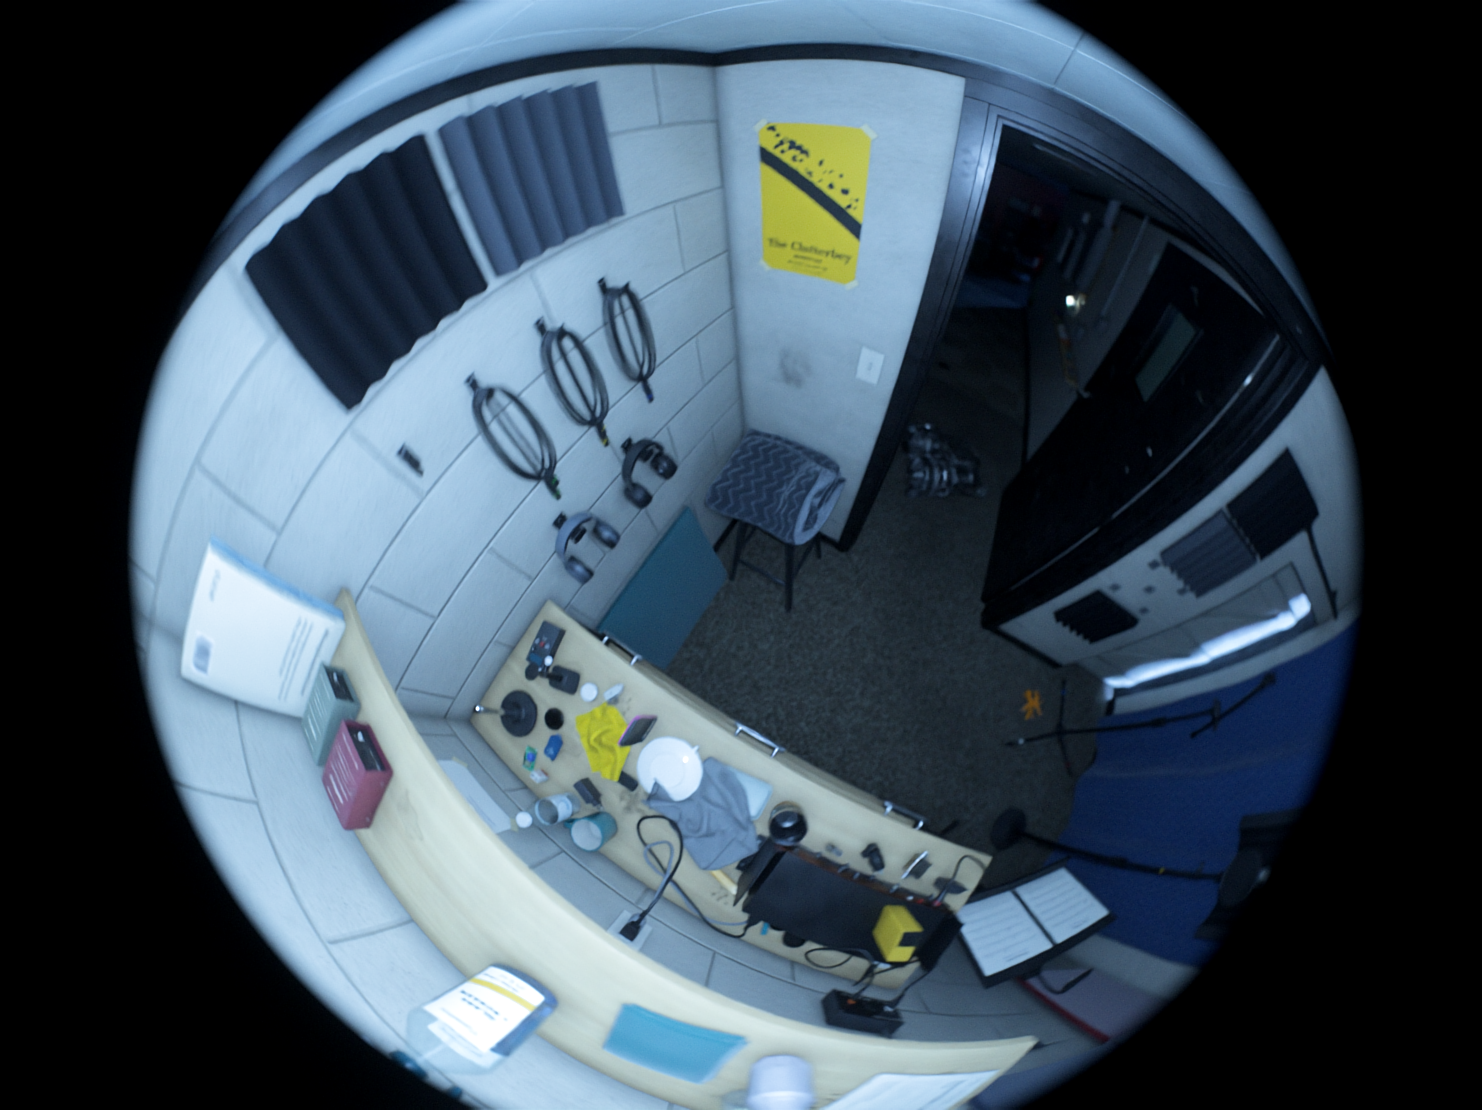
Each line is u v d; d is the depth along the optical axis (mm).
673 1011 149
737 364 1229
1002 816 1242
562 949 179
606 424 835
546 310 520
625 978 169
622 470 935
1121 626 980
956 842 1236
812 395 1186
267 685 181
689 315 872
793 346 1049
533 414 573
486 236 318
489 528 654
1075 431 1217
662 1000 157
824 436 1326
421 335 327
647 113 349
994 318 3200
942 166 387
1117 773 985
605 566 1127
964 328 3028
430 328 324
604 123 292
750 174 596
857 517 1608
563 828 642
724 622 1818
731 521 1985
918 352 814
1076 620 1139
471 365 452
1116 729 930
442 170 188
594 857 605
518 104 168
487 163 227
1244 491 314
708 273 828
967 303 3334
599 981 163
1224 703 495
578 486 854
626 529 1140
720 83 364
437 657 624
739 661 1728
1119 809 820
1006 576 1550
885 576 1881
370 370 275
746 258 841
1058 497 1257
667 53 230
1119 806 830
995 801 1301
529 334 520
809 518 1137
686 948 433
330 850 131
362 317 230
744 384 1320
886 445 1163
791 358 1095
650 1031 127
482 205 270
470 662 730
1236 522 365
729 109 433
